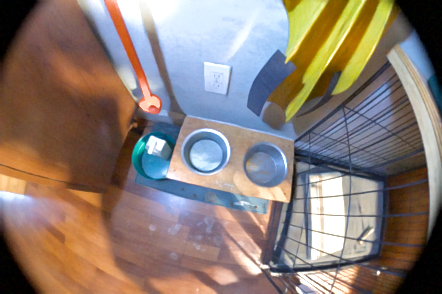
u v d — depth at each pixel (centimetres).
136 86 50.7
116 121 49.0
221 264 54.8
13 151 13.3
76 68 25.5
